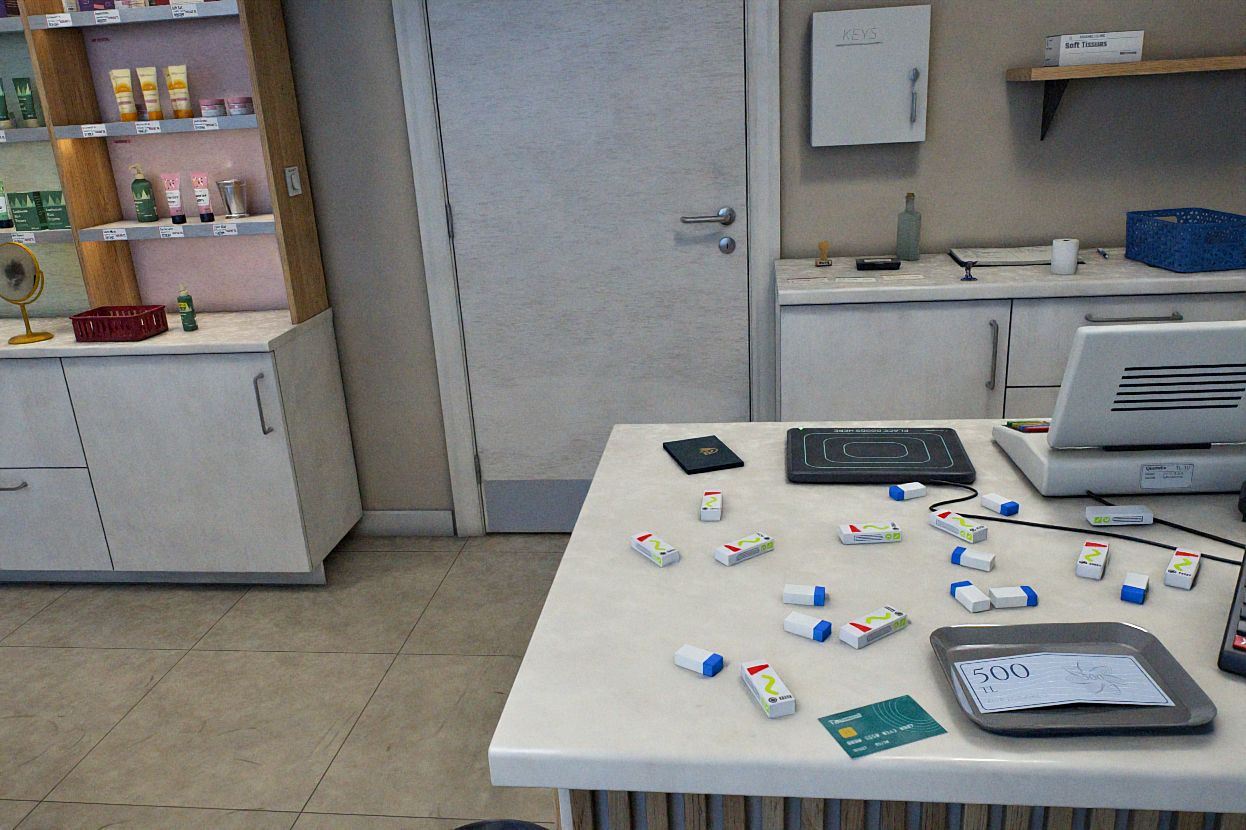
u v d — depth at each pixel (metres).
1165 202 2.666
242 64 2.821
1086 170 2.664
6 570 3.104
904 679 0.832
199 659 2.615
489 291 2.980
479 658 2.542
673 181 2.804
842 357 2.456
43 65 2.687
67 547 2.961
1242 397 1.099
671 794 0.913
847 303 2.415
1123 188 2.668
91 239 2.818
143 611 2.888
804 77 2.674
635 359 2.994
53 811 2.069
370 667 2.530
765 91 2.682
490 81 2.775
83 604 2.952
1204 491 1.141
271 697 2.426
